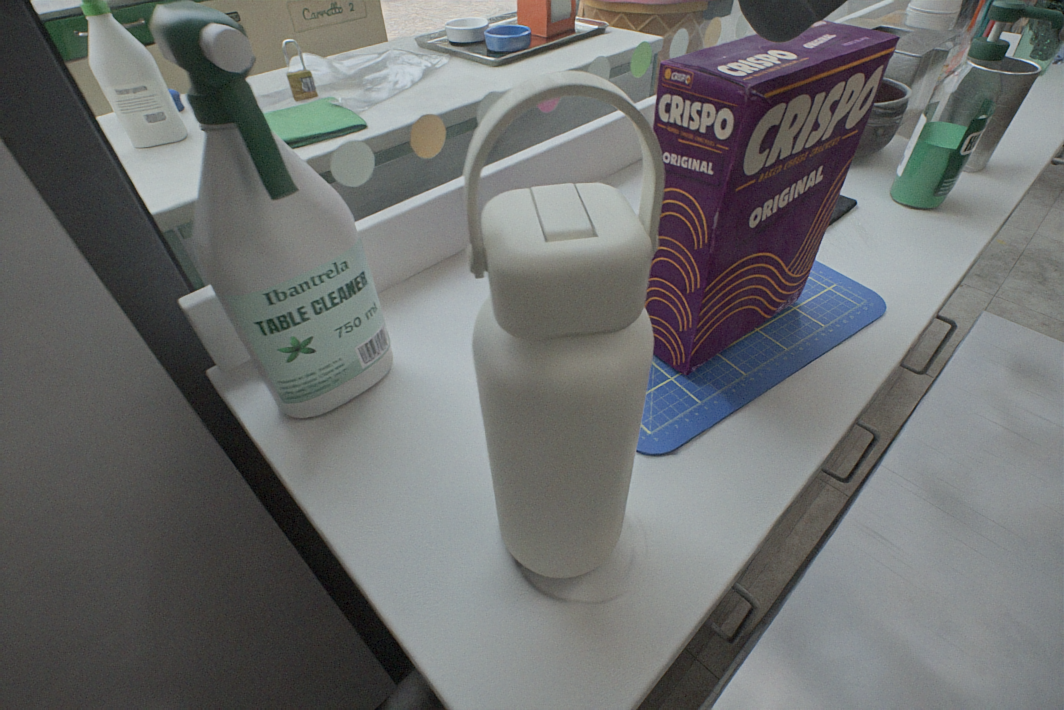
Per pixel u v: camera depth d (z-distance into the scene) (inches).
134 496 18.54
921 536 14.01
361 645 35.03
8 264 13.08
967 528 14.12
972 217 22.83
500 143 40.98
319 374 14.85
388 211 19.08
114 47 29.76
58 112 13.38
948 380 17.95
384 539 12.98
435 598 11.92
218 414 20.90
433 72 42.48
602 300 6.86
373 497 13.83
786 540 50.44
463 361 17.37
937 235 21.89
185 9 9.67
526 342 7.54
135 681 22.74
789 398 15.80
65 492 16.79
